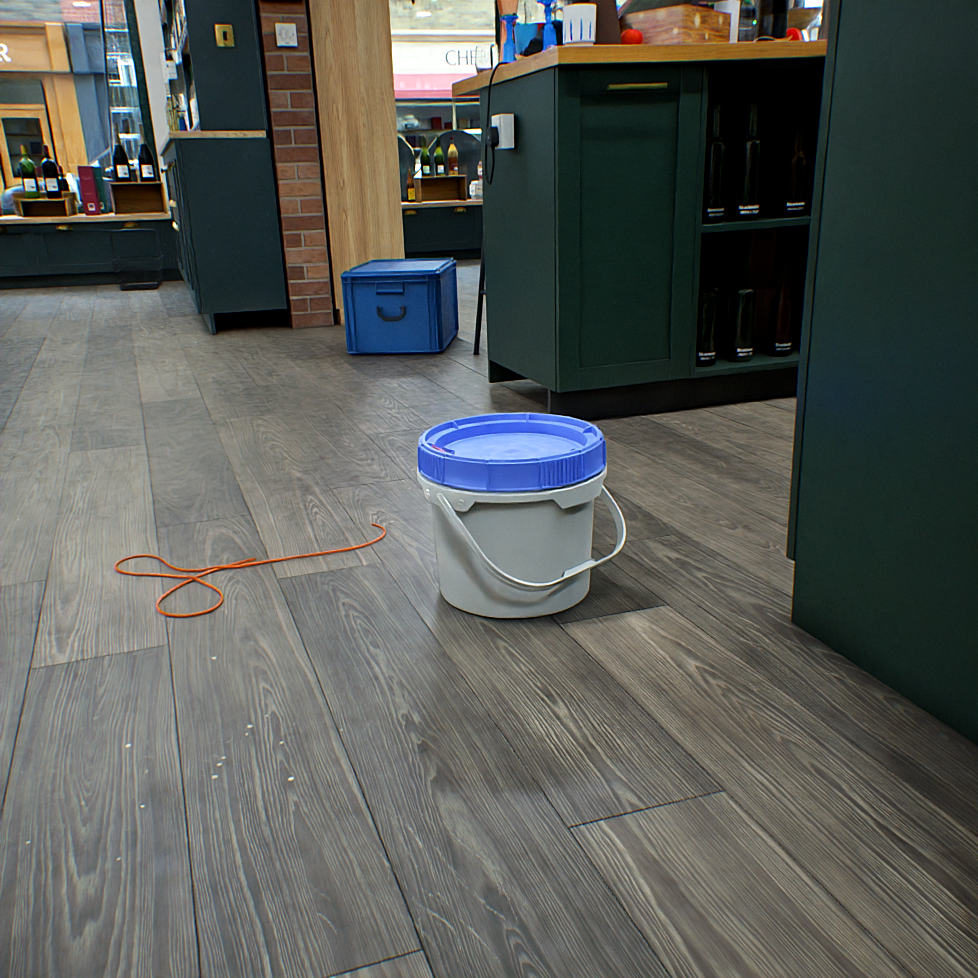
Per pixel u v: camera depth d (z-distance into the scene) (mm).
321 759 1169
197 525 1991
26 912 954
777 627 1457
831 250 1281
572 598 1539
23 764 1193
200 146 4293
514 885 954
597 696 1282
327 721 1249
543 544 1472
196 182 4327
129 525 2008
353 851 1010
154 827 1064
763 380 2860
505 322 2932
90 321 5116
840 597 1353
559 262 2496
